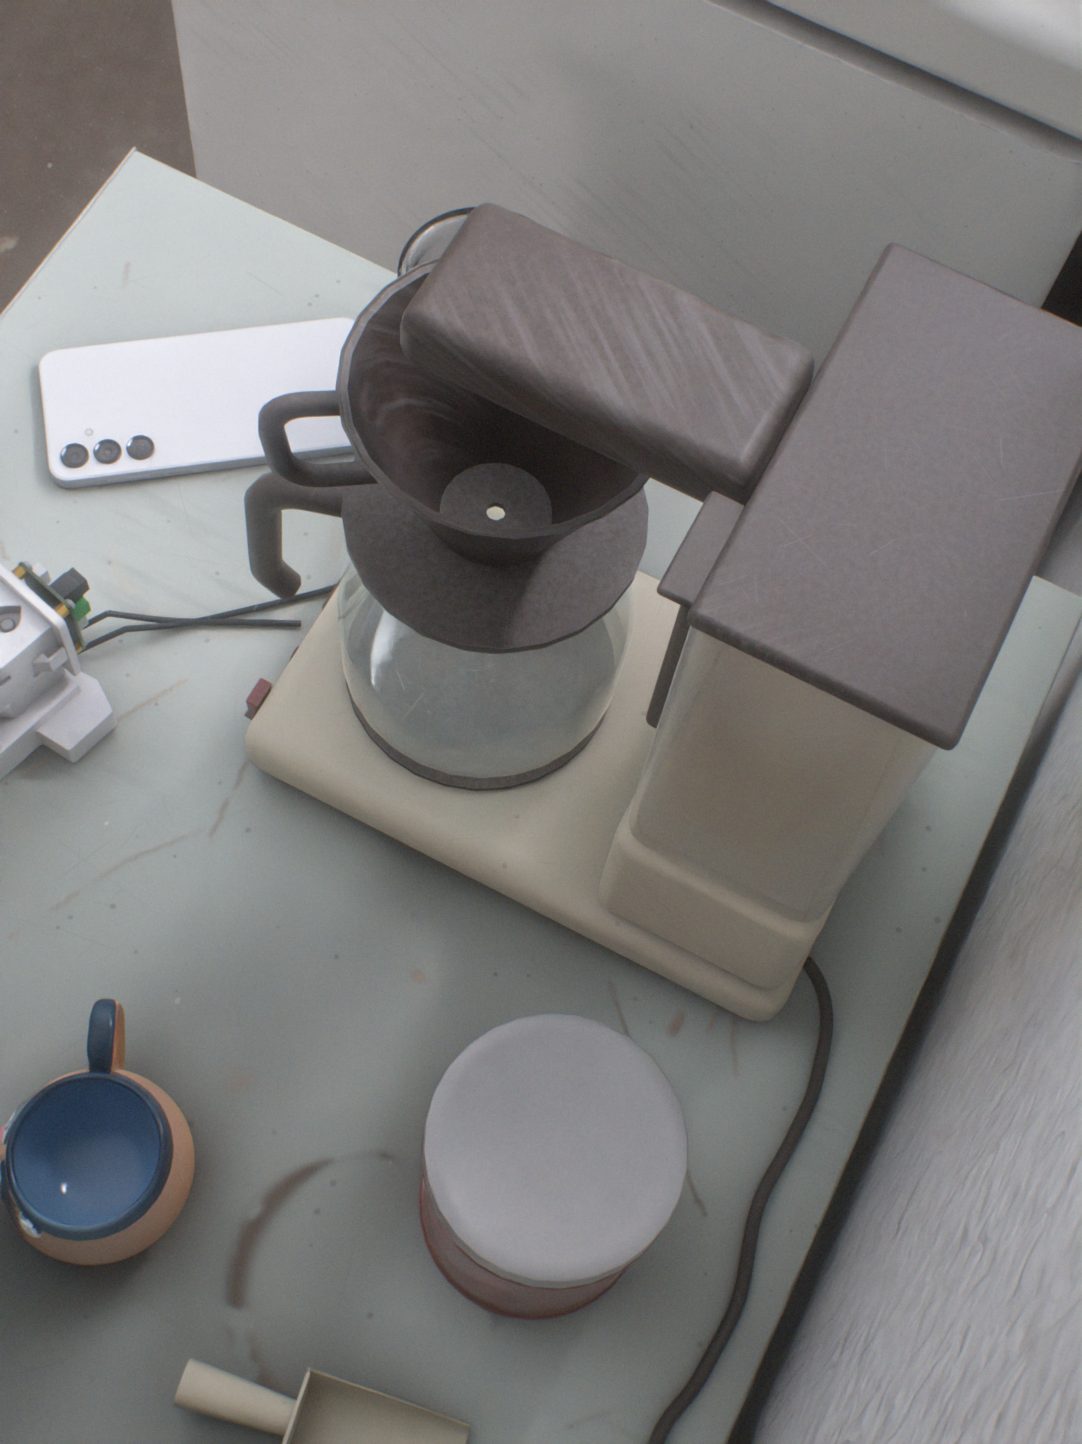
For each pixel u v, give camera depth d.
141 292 0.957
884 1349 0.605
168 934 0.819
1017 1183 0.537
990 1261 0.523
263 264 0.970
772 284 1.178
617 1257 0.656
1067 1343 0.417
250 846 0.839
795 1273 0.781
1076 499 1.413
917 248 1.091
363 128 1.242
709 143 1.100
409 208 1.292
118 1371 0.744
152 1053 0.797
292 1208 0.776
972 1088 0.675
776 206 1.118
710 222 1.157
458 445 0.712
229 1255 0.766
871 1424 0.571
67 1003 0.803
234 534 0.903
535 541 0.640
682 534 0.924
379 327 0.652
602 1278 0.670
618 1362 0.761
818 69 1.013
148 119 1.933
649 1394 0.757
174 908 0.824
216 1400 0.720
